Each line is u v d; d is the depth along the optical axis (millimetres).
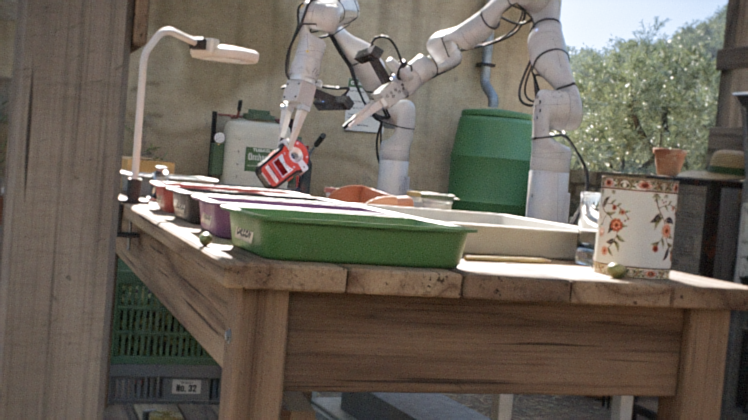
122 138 911
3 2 5607
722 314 1403
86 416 913
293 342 1237
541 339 1338
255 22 6042
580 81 25637
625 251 1401
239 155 5740
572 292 1296
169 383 3413
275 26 6079
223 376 1247
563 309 1345
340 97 2807
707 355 1400
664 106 26705
